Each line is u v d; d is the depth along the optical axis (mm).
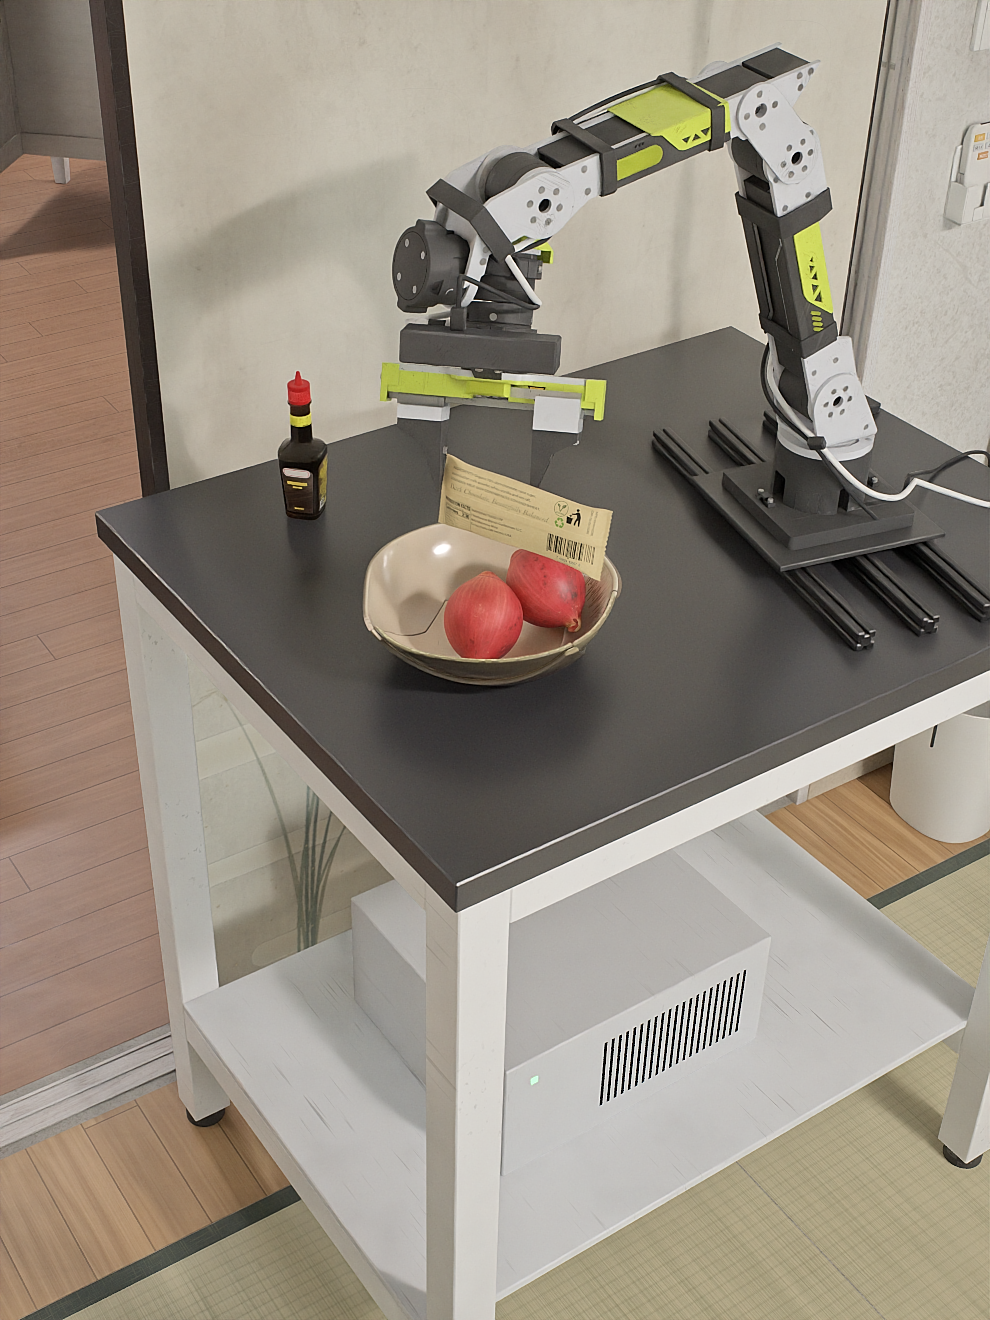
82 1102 2312
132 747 2925
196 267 1786
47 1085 2331
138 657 1853
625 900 2057
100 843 2728
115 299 4387
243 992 2155
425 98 1837
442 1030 1486
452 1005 1451
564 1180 1936
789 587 1701
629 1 1920
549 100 1926
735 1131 1996
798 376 1665
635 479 1868
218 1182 2212
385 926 2013
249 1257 2123
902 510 1744
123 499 3587
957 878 2705
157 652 1850
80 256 4604
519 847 1384
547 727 1511
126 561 1755
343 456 1895
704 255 2170
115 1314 2056
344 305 1910
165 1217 2168
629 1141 1981
